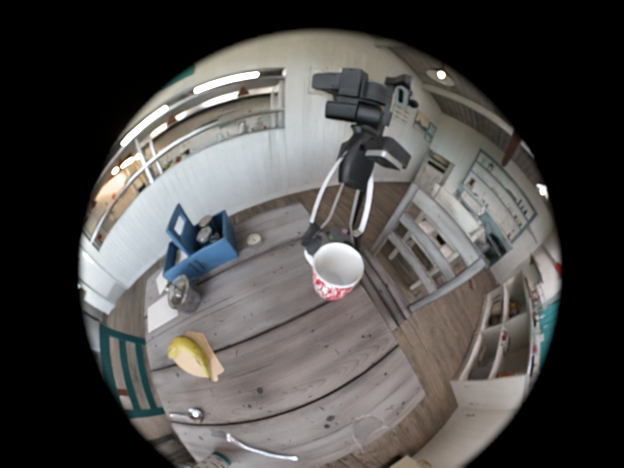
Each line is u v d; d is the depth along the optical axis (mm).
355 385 201
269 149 1075
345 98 95
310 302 279
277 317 258
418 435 406
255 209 1553
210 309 245
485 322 859
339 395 190
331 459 98
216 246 249
